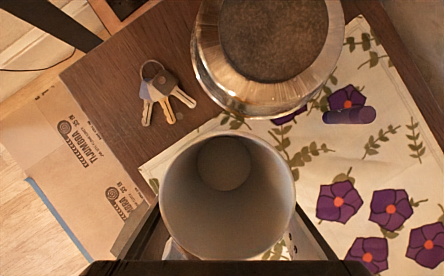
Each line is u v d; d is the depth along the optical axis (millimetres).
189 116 187
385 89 183
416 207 193
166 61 183
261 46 139
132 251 73
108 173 1010
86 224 1034
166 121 188
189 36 181
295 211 99
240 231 121
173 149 189
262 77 141
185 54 182
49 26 213
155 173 191
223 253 104
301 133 187
